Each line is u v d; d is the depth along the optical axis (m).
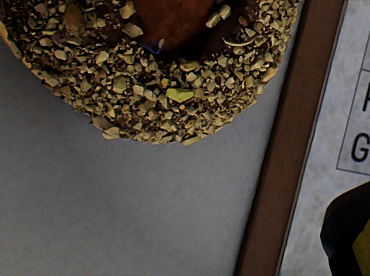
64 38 0.143
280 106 0.195
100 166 0.177
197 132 0.161
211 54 0.155
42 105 0.170
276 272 0.197
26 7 0.143
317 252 0.200
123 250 0.181
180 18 0.154
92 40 0.145
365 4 0.202
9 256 0.169
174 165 0.185
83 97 0.149
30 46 0.143
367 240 0.082
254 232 0.193
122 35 0.147
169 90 0.151
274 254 0.197
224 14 0.156
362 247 0.082
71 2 0.142
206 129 0.161
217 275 0.193
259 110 0.195
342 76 0.200
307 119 0.198
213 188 0.191
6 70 0.166
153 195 0.184
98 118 0.152
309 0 0.197
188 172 0.187
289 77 0.196
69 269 0.176
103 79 0.147
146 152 0.182
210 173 0.190
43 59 0.146
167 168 0.185
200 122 0.157
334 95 0.200
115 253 0.180
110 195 0.179
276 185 0.195
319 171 0.199
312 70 0.198
